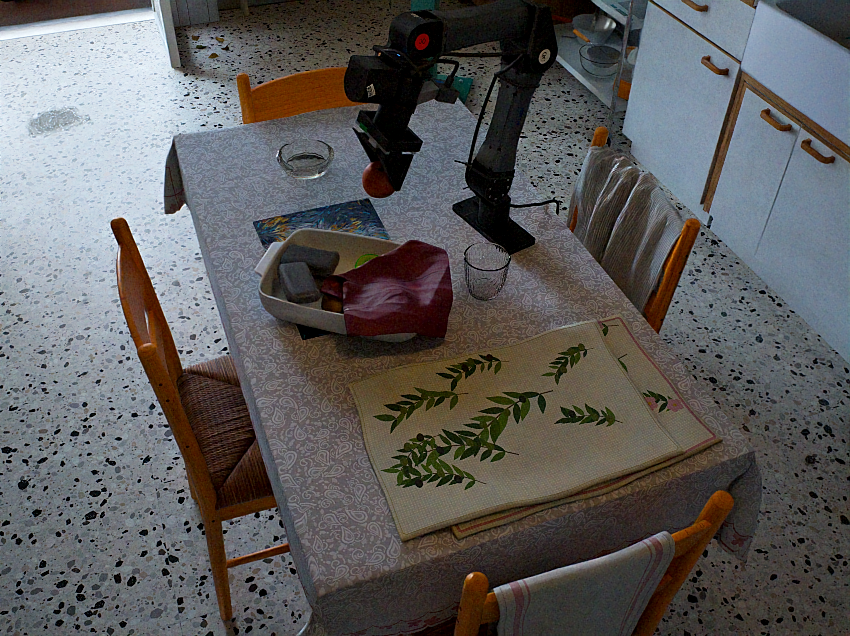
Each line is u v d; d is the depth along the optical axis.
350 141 1.914
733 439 1.289
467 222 1.689
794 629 1.875
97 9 4.312
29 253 2.808
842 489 2.166
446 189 1.779
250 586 1.925
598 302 1.520
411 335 1.407
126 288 1.445
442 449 1.252
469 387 1.346
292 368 1.380
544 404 1.323
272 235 1.644
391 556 1.125
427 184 1.791
